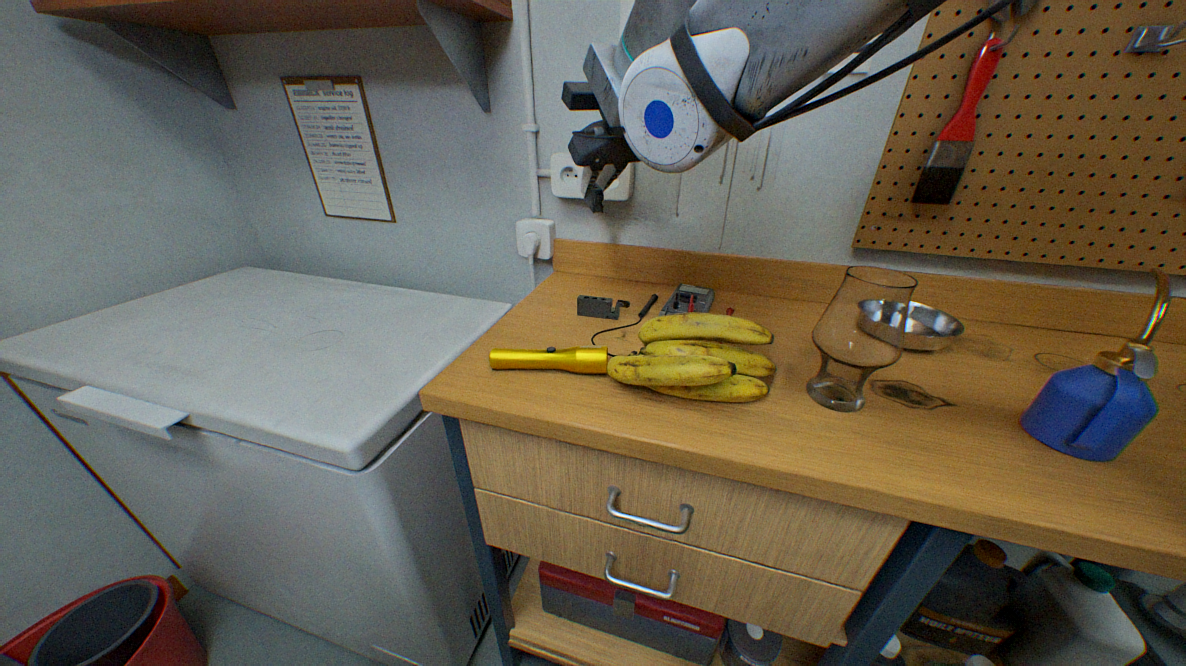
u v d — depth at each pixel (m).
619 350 0.612
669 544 0.535
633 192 0.799
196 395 0.592
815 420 0.475
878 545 0.434
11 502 0.796
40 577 0.848
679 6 0.367
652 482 0.486
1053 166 0.589
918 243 0.684
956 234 0.662
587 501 0.540
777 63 0.261
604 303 0.693
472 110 0.811
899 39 0.586
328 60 0.846
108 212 0.866
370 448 0.540
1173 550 0.335
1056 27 0.523
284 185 1.042
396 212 0.983
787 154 0.695
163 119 0.930
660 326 0.509
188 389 0.604
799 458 0.421
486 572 0.744
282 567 0.810
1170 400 0.520
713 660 0.844
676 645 0.820
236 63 0.911
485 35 0.738
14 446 0.789
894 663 0.695
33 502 0.823
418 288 1.082
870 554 0.443
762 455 0.424
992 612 0.780
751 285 0.807
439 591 0.770
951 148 0.591
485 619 1.007
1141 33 0.503
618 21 0.671
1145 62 0.516
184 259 1.005
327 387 0.614
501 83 0.771
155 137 0.921
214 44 0.903
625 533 0.551
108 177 0.859
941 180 0.612
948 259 0.702
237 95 0.951
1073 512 0.367
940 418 0.481
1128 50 0.513
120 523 0.960
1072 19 0.516
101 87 0.831
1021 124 0.577
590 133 0.528
